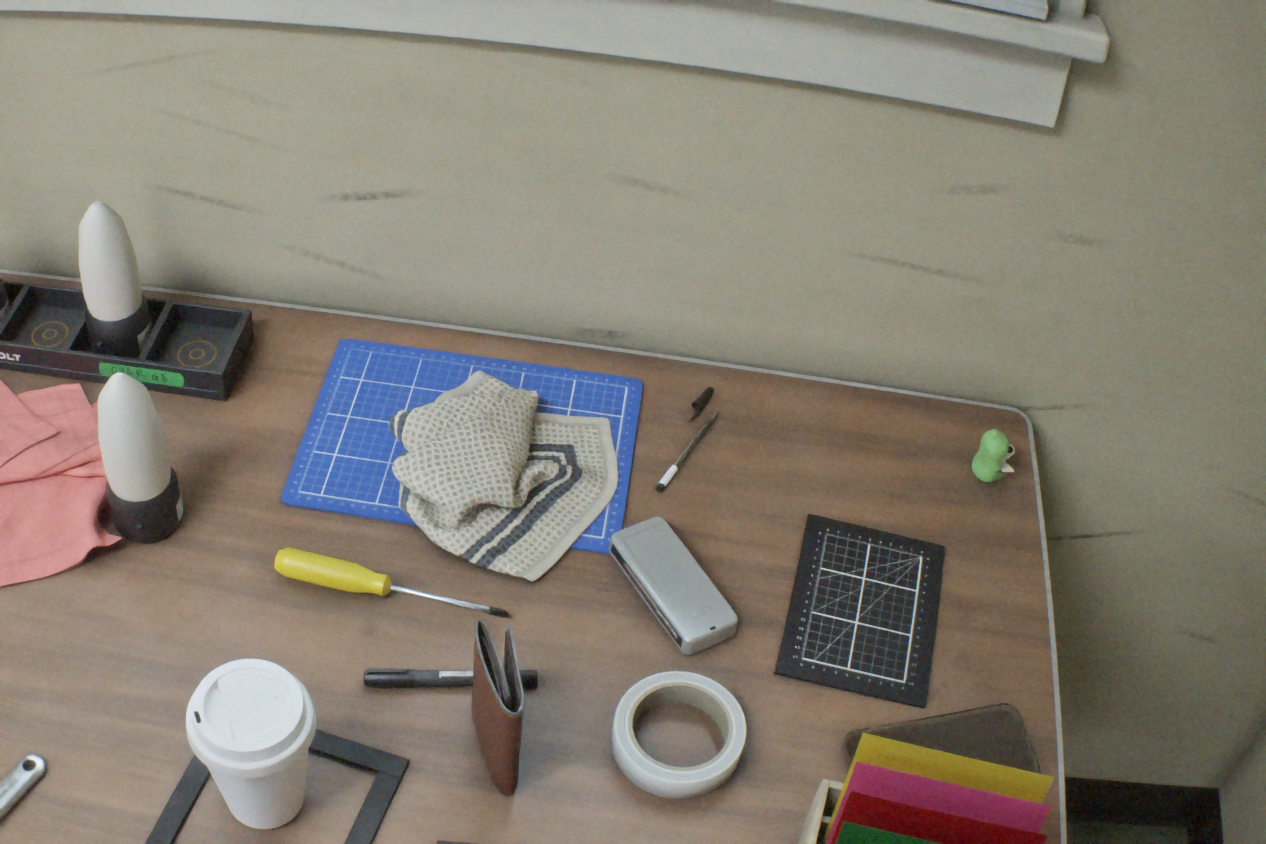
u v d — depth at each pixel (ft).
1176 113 3.501
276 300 4.783
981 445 4.085
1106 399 4.271
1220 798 5.551
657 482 4.158
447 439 4.038
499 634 3.777
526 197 4.274
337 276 4.653
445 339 4.613
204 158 4.424
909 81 3.632
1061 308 4.076
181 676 3.686
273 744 3.053
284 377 4.496
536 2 3.742
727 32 3.672
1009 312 4.139
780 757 3.472
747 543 3.984
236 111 4.272
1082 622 5.027
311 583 3.908
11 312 4.567
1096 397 4.277
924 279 4.138
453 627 3.796
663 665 3.692
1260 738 5.248
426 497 3.975
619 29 3.744
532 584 3.896
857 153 3.894
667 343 4.549
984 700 3.561
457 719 3.586
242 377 4.499
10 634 3.779
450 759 3.500
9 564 3.947
